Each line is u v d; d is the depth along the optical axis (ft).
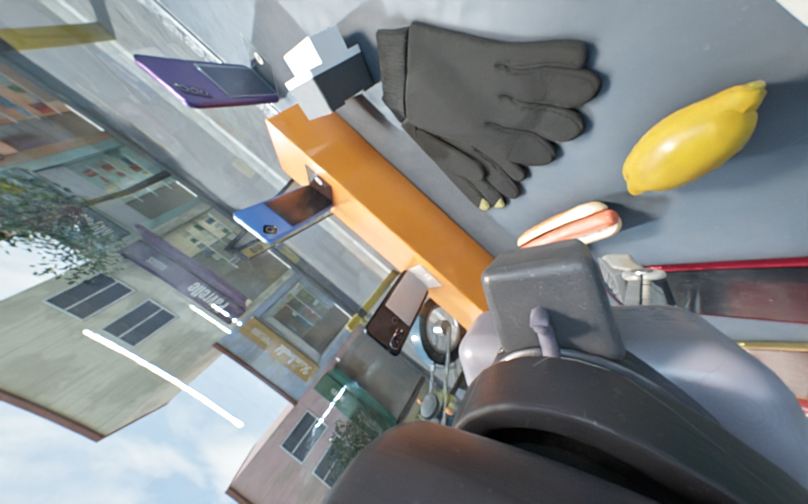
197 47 2.150
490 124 0.891
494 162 1.033
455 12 0.789
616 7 0.620
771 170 0.682
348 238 9.671
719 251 0.856
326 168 1.338
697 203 0.790
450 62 0.855
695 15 0.583
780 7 0.546
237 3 1.359
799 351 0.945
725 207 0.768
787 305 0.855
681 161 0.612
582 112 0.771
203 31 1.738
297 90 1.065
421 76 0.910
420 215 1.460
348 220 1.655
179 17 1.798
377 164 1.460
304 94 1.055
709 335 0.166
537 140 0.866
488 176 1.090
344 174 1.365
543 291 0.165
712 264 0.878
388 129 1.305
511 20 0.726
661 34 0.614
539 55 0.712
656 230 0.900
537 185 1.021
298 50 0.999
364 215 1.426
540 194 1.043
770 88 0.603
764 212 0.742
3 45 7.494
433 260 1.400
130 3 6.207
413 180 1.488
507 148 0.916
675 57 0.625
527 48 0.718
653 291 0.304
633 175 0.691
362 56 1.083
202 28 1.721
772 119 0.629
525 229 1.233
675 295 1.009
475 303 1.413
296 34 1.246
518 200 1.130
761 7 0.552
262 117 6.364
